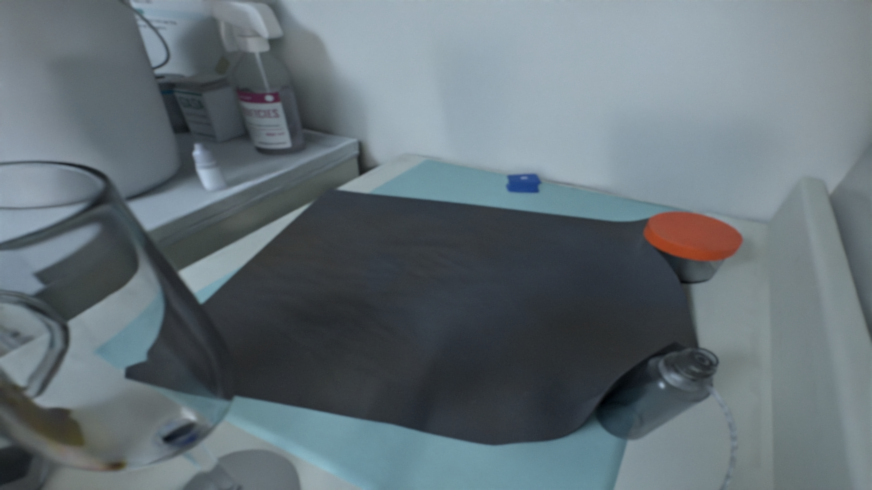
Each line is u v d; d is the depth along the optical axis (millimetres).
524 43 486
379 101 617
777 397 283
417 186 546
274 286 375
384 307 355
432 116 597
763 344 332
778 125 436
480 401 282
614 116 496
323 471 243
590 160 542
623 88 474
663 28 424
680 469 249
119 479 237
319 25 579
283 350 315
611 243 443
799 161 449
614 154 525
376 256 415
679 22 416
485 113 561
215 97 641
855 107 402
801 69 400
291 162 624
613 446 259
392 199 513
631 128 497
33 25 372
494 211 494
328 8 558
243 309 350
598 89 485
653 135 492
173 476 239
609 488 239
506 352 318
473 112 567
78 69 412
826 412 224
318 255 415
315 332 330
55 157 442
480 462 249
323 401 280
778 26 388
